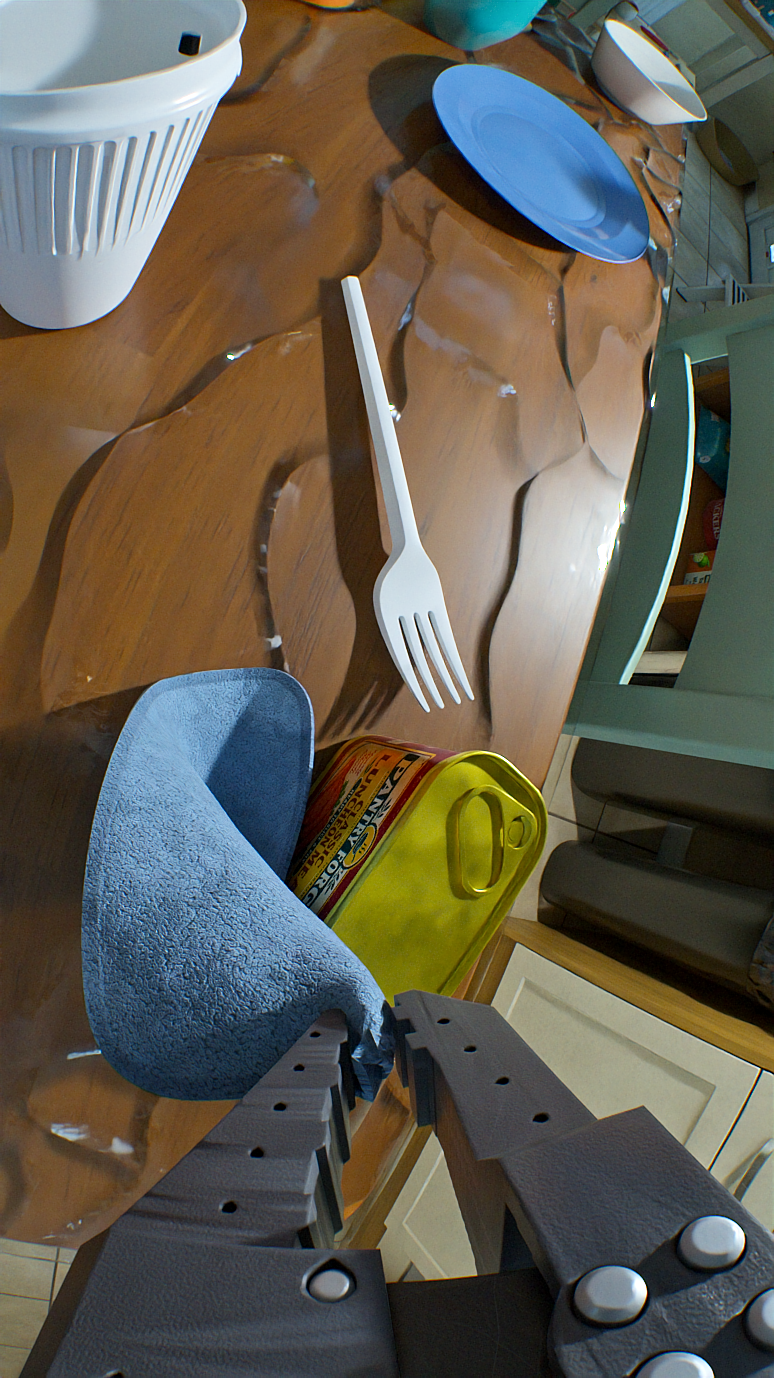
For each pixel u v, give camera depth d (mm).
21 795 192
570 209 303
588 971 931
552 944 1084
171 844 129
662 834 1549
